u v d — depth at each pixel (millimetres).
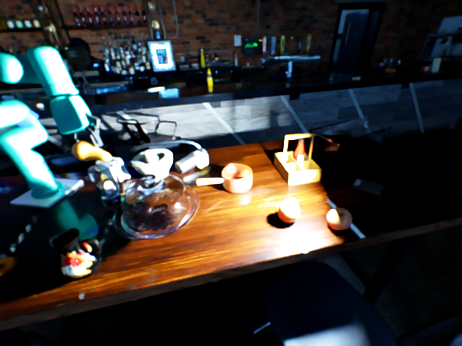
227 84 2513
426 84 2817
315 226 771
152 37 4100
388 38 5401
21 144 861
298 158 1085
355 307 784
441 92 2937
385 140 2939
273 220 807
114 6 3995
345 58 6329
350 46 6059
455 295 1381
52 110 637
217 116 2437
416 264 1577
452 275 1494
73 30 4051
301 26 4840
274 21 4675
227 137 2610
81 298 587
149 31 4303
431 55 5579
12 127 2069
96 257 643
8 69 563
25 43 4004
